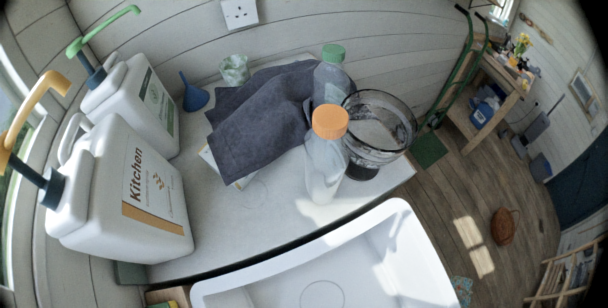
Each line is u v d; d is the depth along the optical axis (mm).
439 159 1313
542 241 599
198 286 256
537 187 936
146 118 284
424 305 266
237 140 343
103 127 169
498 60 675
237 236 305
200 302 240
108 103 213
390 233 357
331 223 324
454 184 1183
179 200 307
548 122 683
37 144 98
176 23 344
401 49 738
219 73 532
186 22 356
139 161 221
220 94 469
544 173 811
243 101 440
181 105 499
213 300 272
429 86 1154
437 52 846
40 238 65
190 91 448
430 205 1130
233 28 404
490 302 588
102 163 144
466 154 1252
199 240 301
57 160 137
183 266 274
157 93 349
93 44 239
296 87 429
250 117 368
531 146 1105
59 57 134
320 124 175
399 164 354
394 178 340
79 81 211
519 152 1179
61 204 84
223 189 353
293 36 527
